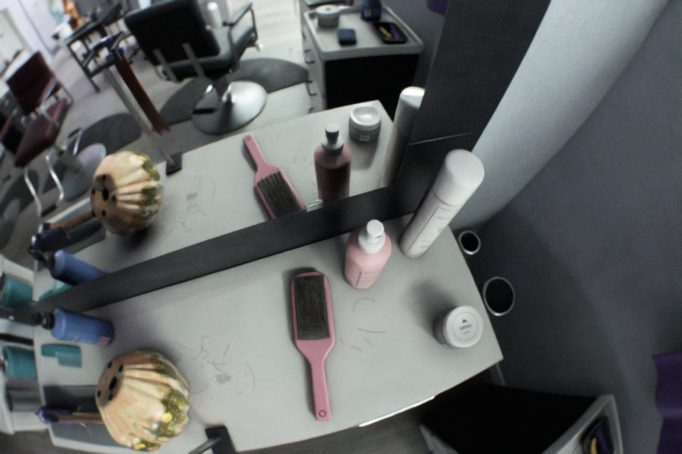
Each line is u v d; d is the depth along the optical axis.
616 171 0.398
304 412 0.395
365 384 0.414
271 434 0.377
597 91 0.340
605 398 0.381
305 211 0.394
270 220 0.384
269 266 0.491
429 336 0.444
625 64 0.264
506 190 0.706
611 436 0.326
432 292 0.474
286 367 0.424
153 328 0.439
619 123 0.349
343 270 0.489
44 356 0.382
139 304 0.455
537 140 0.471
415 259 0.497
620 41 0.211
